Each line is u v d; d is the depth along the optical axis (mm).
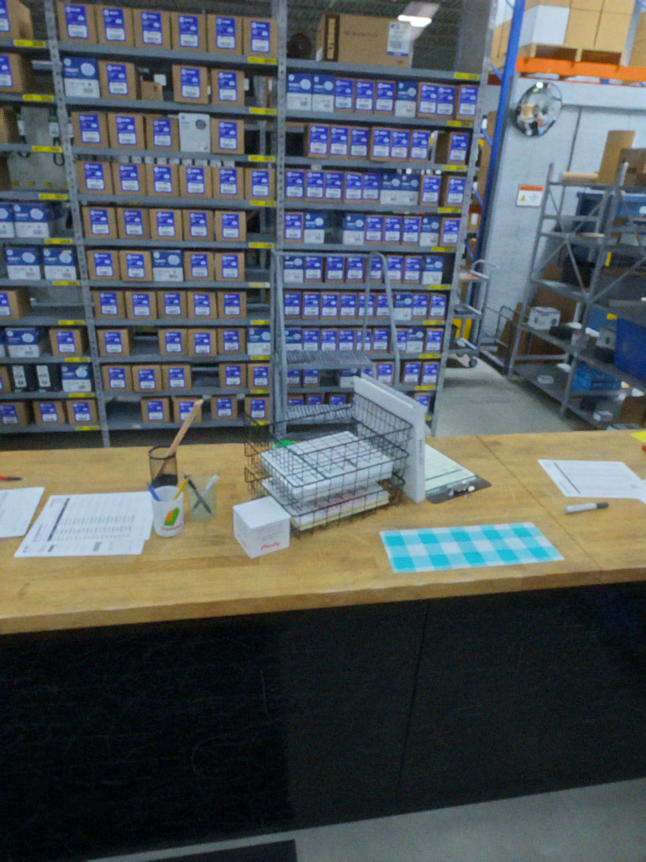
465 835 1649
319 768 1529
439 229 3471
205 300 3418
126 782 1428
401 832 1649
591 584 1388
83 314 3442
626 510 1538
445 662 1425
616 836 1662
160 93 4187
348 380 3774
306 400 3826
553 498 1579
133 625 1213
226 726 1397
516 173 5397
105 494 1498
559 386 4813
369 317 3620
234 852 1579
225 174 3125
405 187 3349
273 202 3224
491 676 1478
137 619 1144
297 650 1323
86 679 1258
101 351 3438
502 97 5558
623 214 5001
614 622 1464
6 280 3175
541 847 1627
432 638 1380
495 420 4462
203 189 3131
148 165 3054
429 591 1241
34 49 2978
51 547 1287
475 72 3225
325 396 3995
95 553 1275
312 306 3538
